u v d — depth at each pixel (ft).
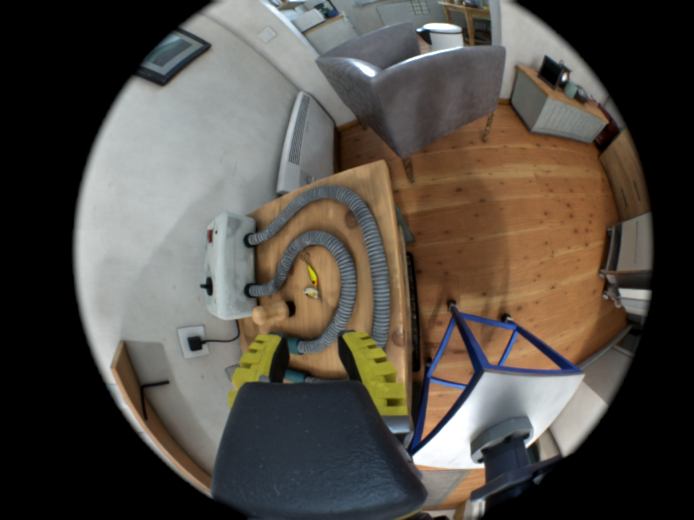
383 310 0.682
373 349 0.278
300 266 0.961
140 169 0.370
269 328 1.040
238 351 1.219
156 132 0.397
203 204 1.099
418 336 2.833
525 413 0.402
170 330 0.628
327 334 0.767
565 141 1.514
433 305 2.830
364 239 0.761
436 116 1.630
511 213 2.378
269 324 1.042
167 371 0.433
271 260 1.072
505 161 2.426
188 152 0.837
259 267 1.125
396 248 0.764
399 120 1.565
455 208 2.835
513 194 2.363
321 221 0.933
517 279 2.243
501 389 0.569
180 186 0.834
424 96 1.293
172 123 0.533
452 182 2.883
